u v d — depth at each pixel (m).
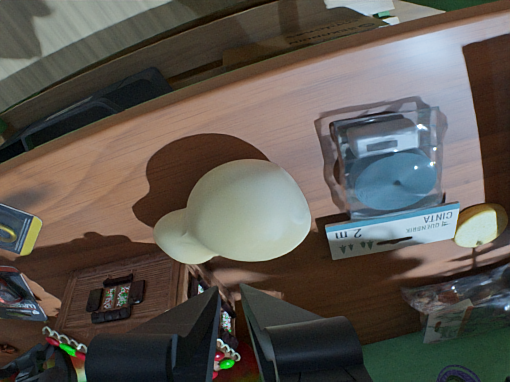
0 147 0.734
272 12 0.702
